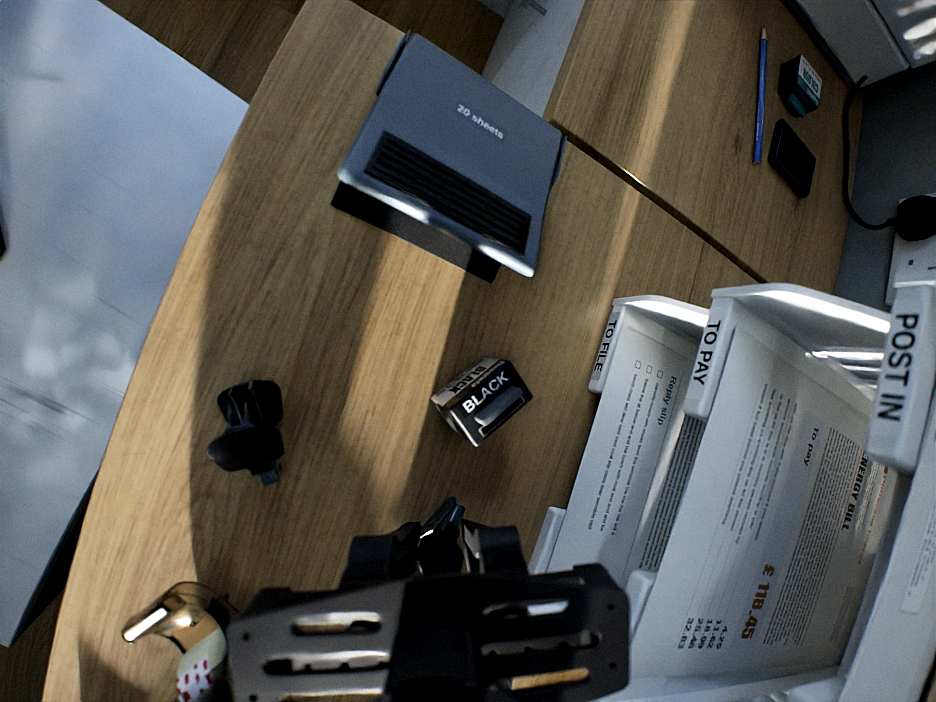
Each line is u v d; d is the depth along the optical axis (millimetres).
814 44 436
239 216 212
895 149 456
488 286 274
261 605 139
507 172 216
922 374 135
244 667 128
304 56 220
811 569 276
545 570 287
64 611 183
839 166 462
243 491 219
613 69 309
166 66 271
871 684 136
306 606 131
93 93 253
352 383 241
